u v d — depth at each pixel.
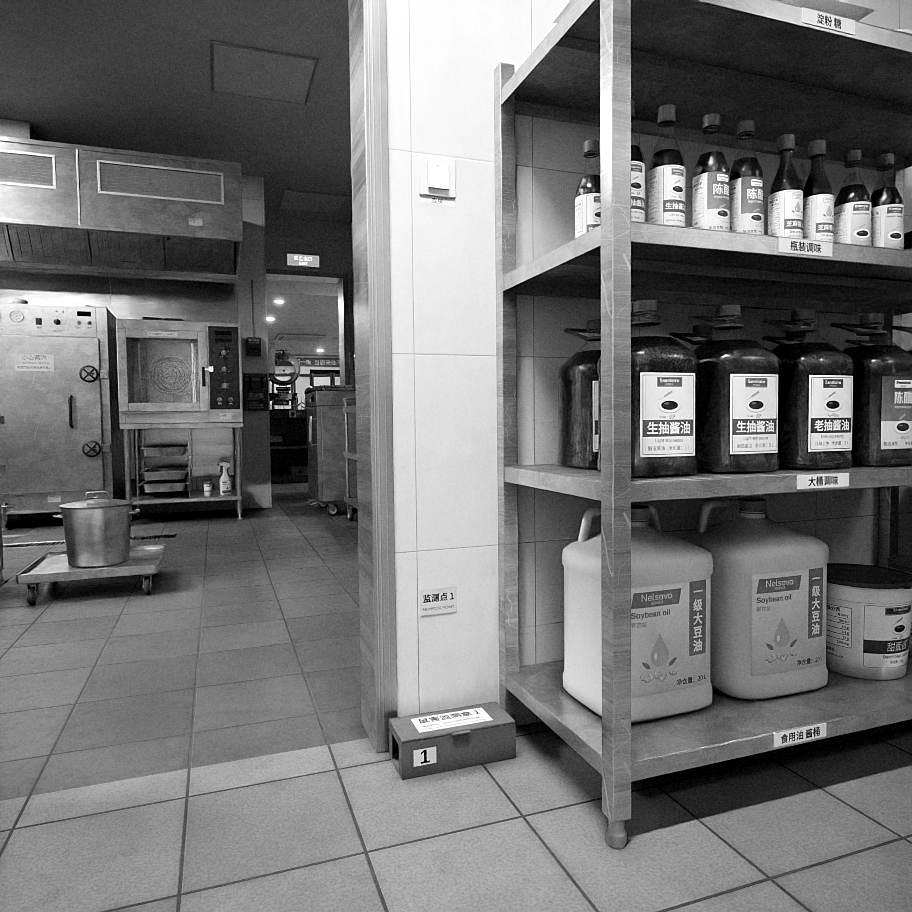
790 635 1.444
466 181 1.560
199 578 3.286
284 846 1.196
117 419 5.392
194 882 1.104
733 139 1.801
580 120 1.628
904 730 1.610
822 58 1.418
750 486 1.244
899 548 2.078
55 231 5.117
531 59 1.391
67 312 4.917
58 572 2.834
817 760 1.474
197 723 1.692
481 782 1.400
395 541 1.535
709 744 1.240
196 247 5.480
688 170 1.765
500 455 1.589
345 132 5.027
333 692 1.877
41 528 4.955
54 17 3.572
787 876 1.102
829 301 1.936
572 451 1.501
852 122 1.728
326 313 11.305
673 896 1.059
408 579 1.549
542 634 1.672
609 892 1.070
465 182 1.559
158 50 3.898
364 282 1.521
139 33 3.726
